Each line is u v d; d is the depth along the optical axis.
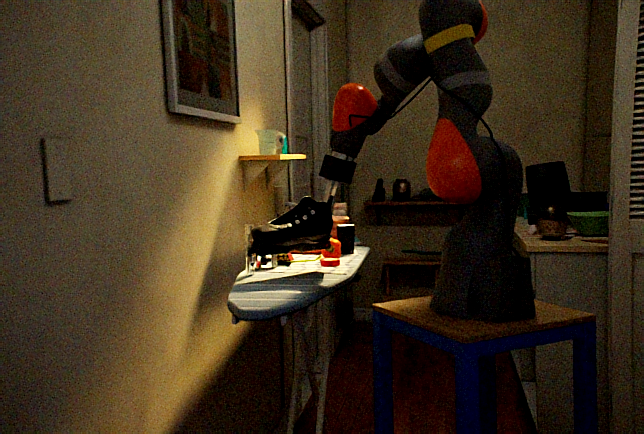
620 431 2.522
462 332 1.479
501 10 4.483
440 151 1.606
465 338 1.444
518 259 1.574
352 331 4.622
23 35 1.176
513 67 4.503
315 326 4.002
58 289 1.260
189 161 1.866
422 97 4.632
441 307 1.644
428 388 3.487
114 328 1.460
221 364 2.125
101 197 1.405
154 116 1.654
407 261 4.538
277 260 2.162
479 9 1.719
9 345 1.133
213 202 2.050
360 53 4.681
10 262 1.132
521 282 1.584
